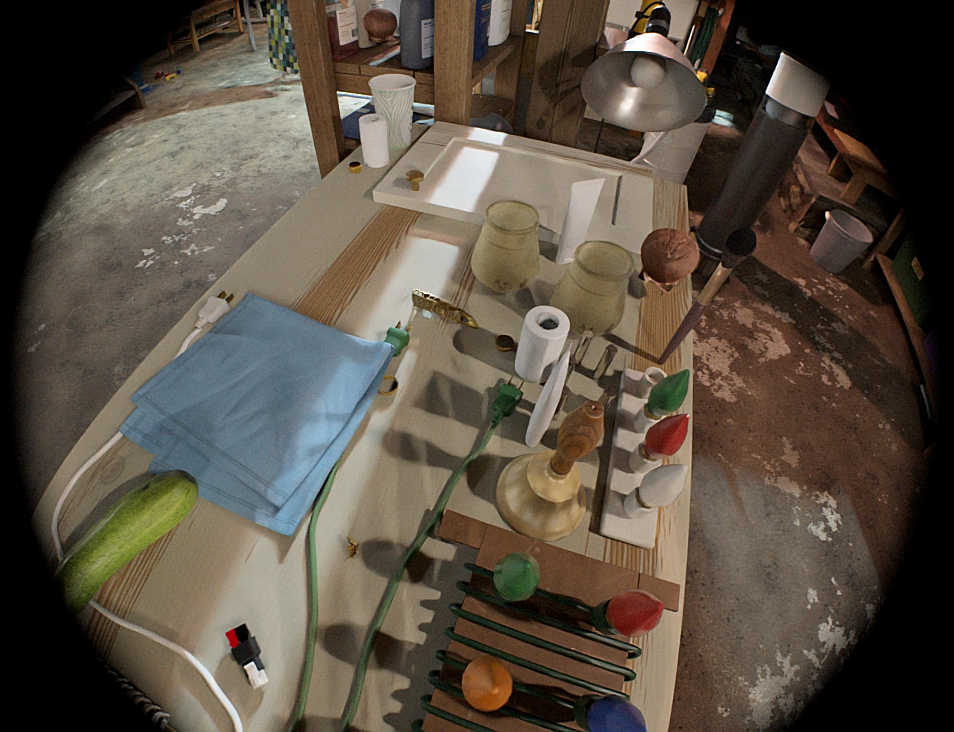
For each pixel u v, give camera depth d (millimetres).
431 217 597
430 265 536
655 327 498
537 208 595
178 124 2589
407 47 719
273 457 367
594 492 373
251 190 2089
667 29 611
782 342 1691
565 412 420
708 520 1223
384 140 641
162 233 1857
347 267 524
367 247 549
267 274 509
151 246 1799
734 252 320
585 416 235
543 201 620
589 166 688
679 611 316
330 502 352
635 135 2751
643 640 303
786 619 1054
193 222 1913
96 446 361
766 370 1591
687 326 405
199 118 2639
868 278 2063
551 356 400
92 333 1483
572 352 466
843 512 1251
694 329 1692
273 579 312
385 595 313
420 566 327
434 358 449
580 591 306
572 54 858
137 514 285
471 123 979
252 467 360
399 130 682
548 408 326
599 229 576
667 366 464
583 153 711
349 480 364
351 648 289
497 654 273
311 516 340
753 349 1652
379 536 339
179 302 1600
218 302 453
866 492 1296
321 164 938
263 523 335
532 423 359
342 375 423
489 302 504
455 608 287
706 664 989
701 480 1299
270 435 379
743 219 1800
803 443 1402
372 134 622
